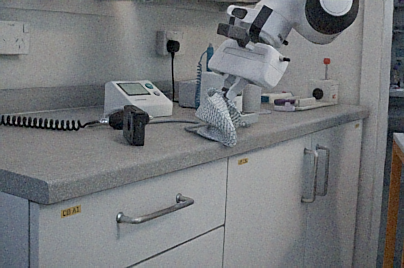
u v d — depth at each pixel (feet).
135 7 5.749
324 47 6.615
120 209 3.003
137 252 3.137
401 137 4.871
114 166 2.873
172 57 6.040
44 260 2.575
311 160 5.125
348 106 6.212
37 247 2.547
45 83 4.831
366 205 6.295
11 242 2.640
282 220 4.688
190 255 3.578
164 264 3.352
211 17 6.911
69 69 5.053
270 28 3.836
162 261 3.334
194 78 6.678
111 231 2.951
